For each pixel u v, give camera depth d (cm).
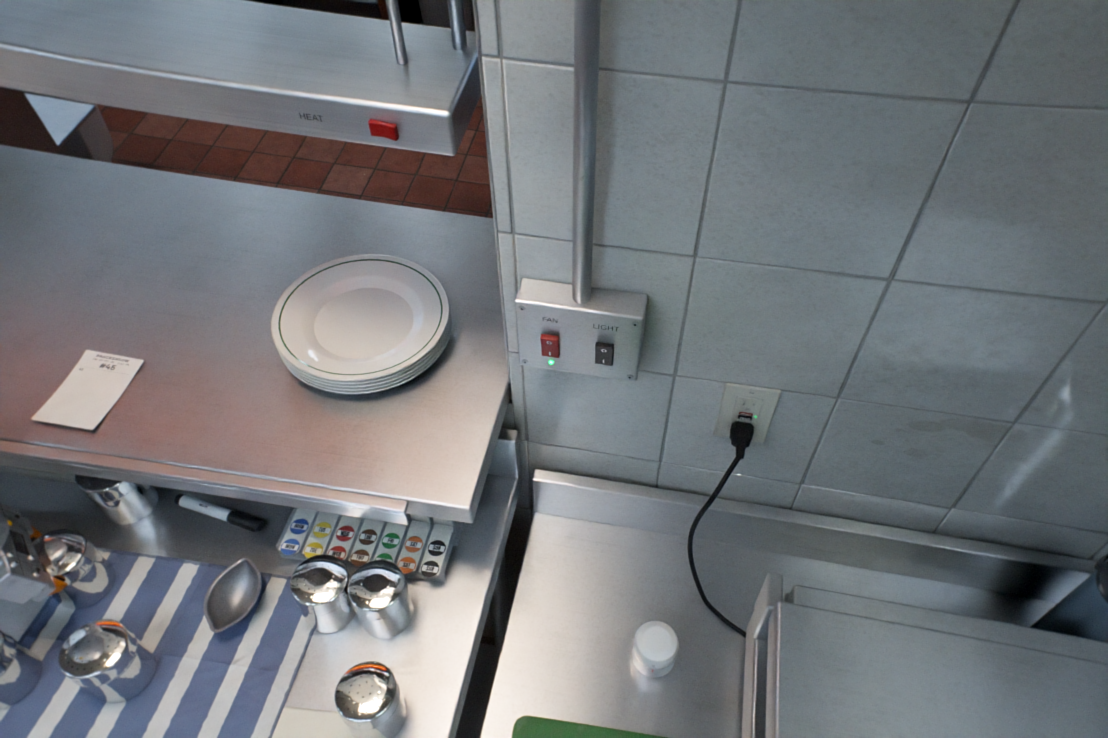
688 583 127.3
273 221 134.9
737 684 118.2
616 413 115.2
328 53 87.3
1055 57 68.5
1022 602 126.3
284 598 115.5
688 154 80.6
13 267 127.6
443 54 87.6
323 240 132.3
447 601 115.2
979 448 107.2
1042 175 76.4
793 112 75.5
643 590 126.5
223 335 120.0
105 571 114.5
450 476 105.7
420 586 116.5
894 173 78.5
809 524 122.4
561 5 71.7
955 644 98.5
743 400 107.0
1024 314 89.0
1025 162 75.7
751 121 76.8
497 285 126.7
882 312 92.0
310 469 106.3
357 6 347.6
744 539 128.9
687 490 127.3
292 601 115.2
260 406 112.4
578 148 78.6
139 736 104.9
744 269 90.6
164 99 86.9
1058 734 92.9
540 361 102.6
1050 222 80.0
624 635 122.3
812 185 80.9
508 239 93.4
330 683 108.5
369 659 110.4
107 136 288.6
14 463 110.3
